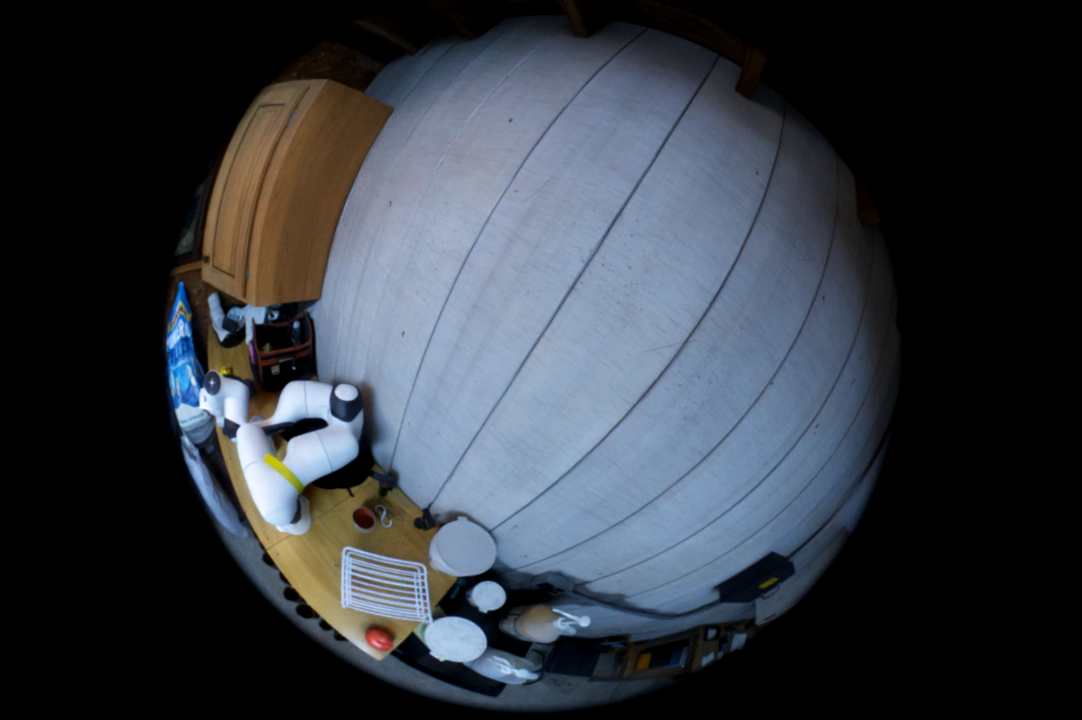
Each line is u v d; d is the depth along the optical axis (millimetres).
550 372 408
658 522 381
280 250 420
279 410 361
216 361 346
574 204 342
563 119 311
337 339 666
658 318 332
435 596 402
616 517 413
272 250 390
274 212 326
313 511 395
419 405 541
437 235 440
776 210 213
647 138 273
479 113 357
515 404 443
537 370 415
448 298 455
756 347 276
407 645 187
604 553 445
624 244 330
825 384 210
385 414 615
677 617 384
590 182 325
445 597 454
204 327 315
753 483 293
